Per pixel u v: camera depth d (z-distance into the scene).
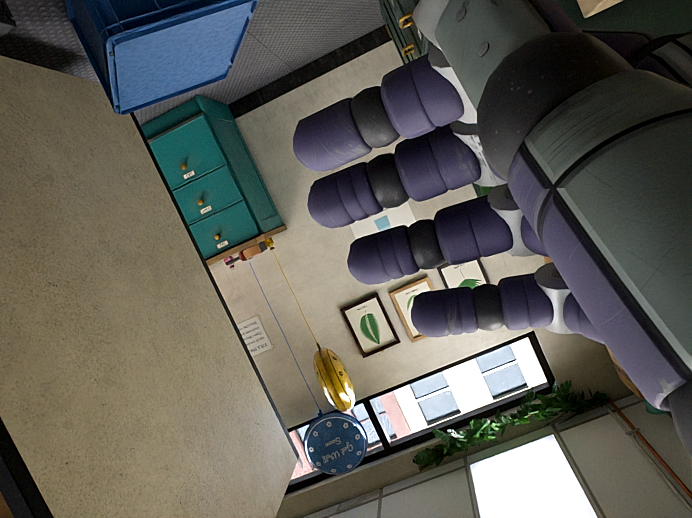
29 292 1.320
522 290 0.151
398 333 3.930
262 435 2.154
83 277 1.532
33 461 1.135
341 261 3.904
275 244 3.937
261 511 1.906
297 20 2.852
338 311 3.955
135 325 1.668
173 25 1.413
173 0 1.418
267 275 3.974
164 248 2.042
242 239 3.363
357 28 3.462
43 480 1.138
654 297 0.062
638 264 0.064
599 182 0.068
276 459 2.181
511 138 0.081
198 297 2.134
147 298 1.793
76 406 1.308
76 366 1.364
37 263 1.386
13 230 1.356
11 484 1.079
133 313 1.685
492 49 0.088
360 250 0.160
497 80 0.083
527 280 0.153
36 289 1.345
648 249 0.063
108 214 1.784
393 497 3.909
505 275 3.796
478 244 0.152
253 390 2.247
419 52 1.908
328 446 3.892
